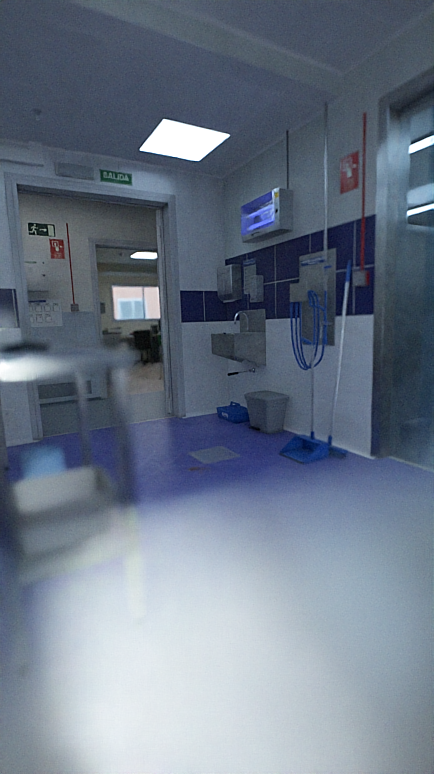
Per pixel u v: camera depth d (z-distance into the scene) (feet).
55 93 8.330
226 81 8.140
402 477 7.959
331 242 9.580
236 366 13.999
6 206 10.431
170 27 6.754
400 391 9.104
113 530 4.342
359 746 0.280
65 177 11.055
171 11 6.729
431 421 11.126
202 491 7.632
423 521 0.483
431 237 9.969
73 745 0.232
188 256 13.196
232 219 13.211
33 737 0.238
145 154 11.503
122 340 34.802
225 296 13.402
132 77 7.894
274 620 0.331
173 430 12.143
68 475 4.722
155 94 8.513
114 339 22.054
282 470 8.569
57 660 0.298
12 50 6.976
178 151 11.342
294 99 8.878
